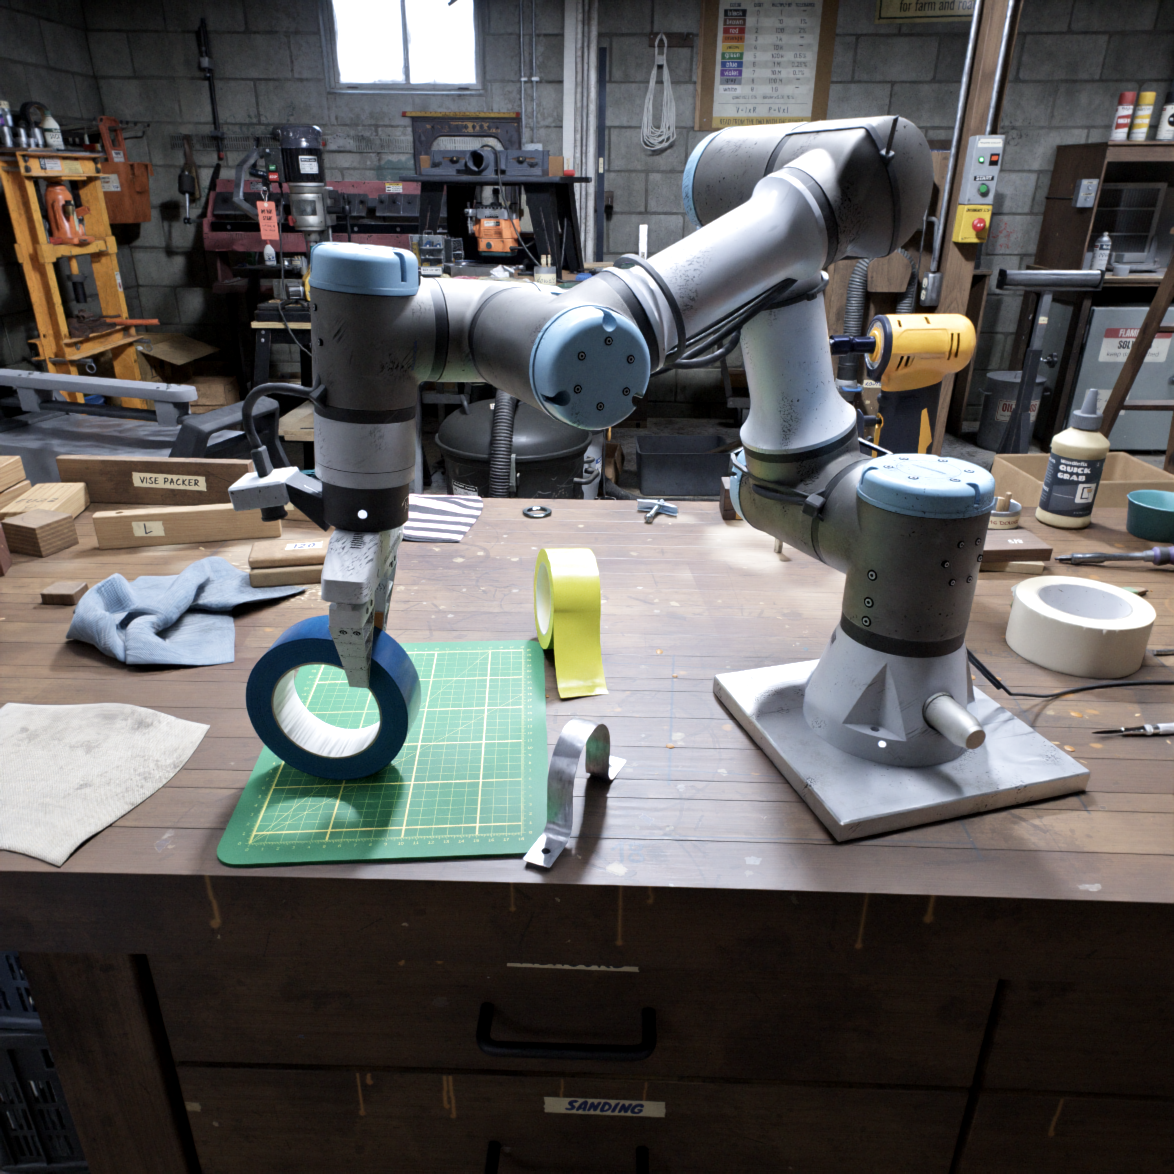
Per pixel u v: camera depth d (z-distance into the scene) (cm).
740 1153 75.8
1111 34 446.8
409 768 67.8
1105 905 56.5
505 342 49.9
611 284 48.6
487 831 61.3
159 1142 78.3
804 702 72.3
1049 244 471.8
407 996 69.5
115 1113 76.9
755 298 58.8
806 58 453.3
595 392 46.8
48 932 60.3
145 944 60.5
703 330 56.7
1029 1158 74.8
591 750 65.8
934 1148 74.7
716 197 61.1
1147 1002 67.2
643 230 488.8
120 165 441.0
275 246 453.2
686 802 64.7
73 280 361.4
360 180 483.7
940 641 64.1
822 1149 75.3
